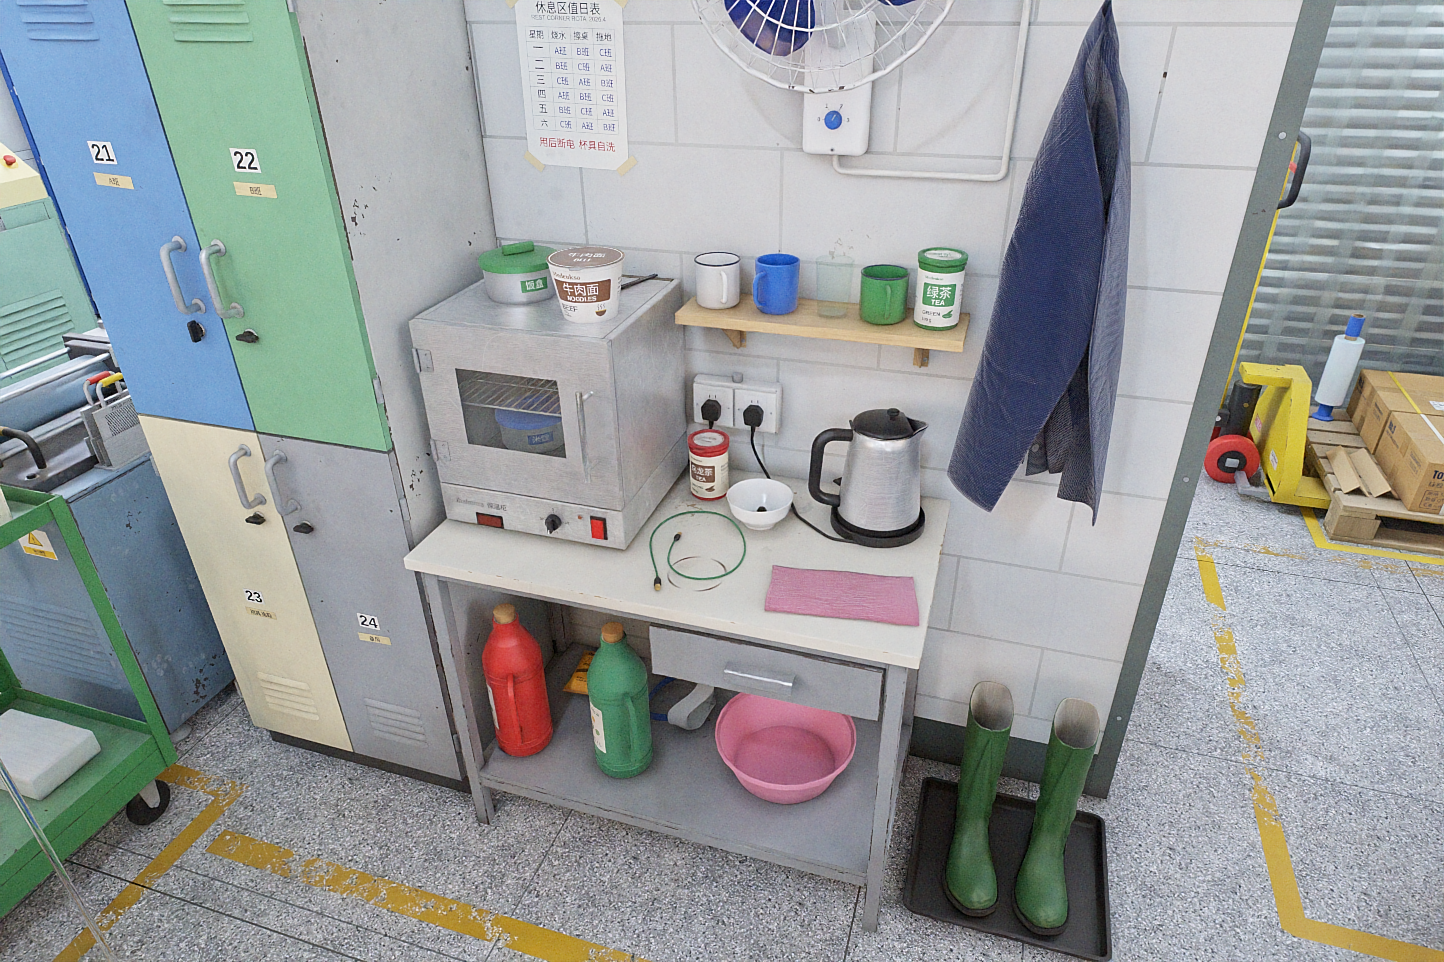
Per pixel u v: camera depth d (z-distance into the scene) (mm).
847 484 1679
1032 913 1784
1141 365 1592
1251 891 1873
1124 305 1441
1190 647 2536
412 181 1584
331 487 1718
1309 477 3180
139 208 1532
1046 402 1502
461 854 1979
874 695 1507
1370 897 1857
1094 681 1940
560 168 1752
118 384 2008
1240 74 1345
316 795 2126
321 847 2000
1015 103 1441
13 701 2129
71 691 2264
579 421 1497
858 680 1502
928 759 2195
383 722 2026
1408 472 2916
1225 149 1397
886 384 1759
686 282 1786
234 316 1584
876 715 1527
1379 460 3143
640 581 1598
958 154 1519
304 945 1799
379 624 1872
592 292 1500
